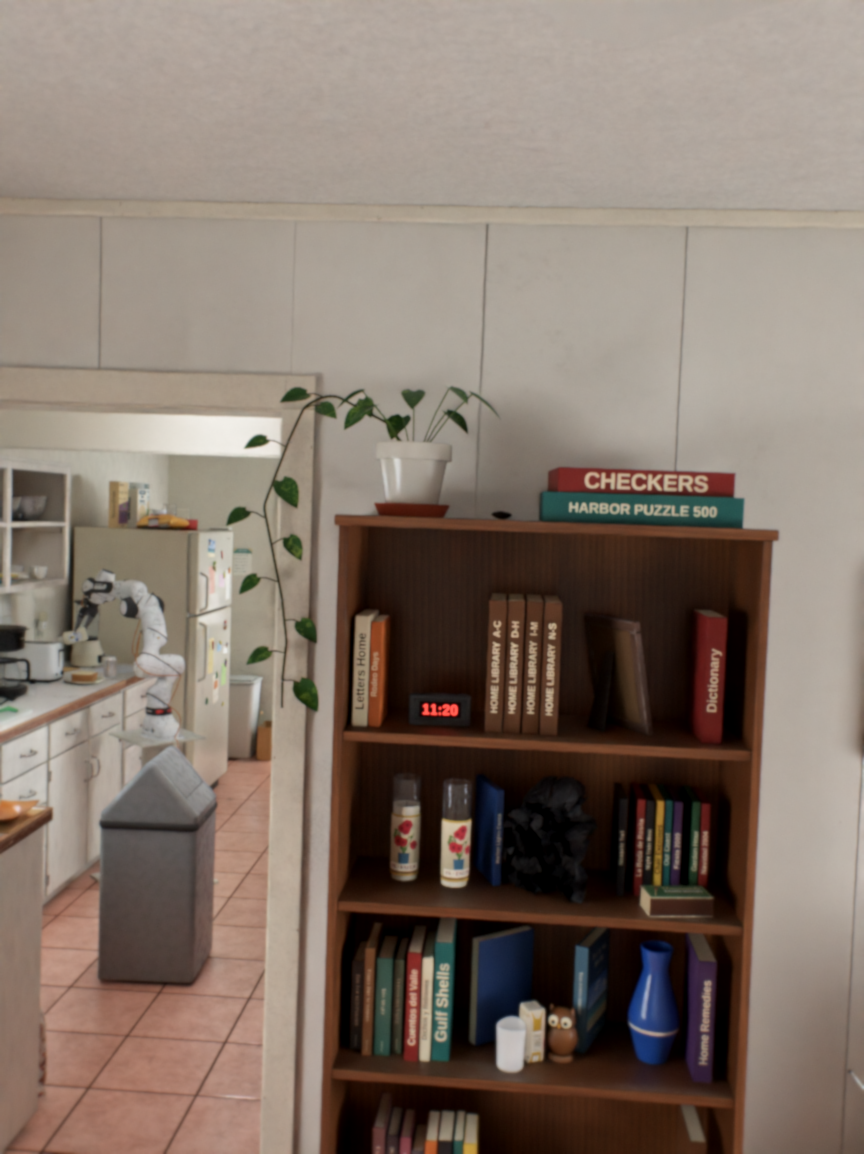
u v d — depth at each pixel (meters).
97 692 5.271
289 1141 2.379
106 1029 3.820
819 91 1.601
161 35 1.489
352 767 2.181
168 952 4.168
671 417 2.253
